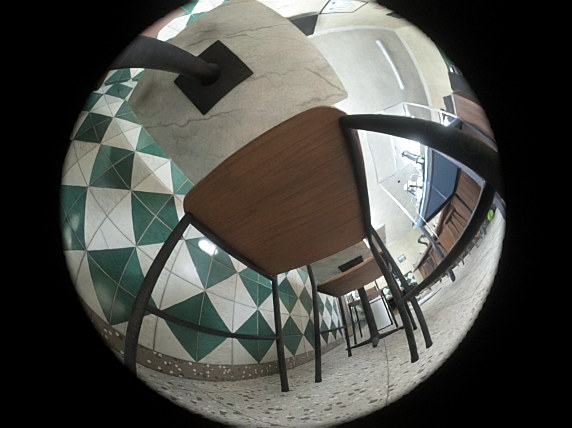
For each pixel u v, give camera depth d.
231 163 0.211
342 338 1.110
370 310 0.693
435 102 1.209
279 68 0.297
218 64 0.254
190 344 0.219
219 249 0.598
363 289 0.844
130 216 0.273
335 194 0.262
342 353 0.535
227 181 0.230
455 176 0.698
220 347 0.291
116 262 0.165
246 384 0.180
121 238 0.214
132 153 0.323
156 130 0.350
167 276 0.316
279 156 0.211
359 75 1.527
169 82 0.246
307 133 0.191
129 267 0.204
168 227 0.413
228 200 0.253
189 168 0.478
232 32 0.173
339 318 1.365
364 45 1.013
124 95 0.207
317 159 0.218
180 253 0.410
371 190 3.123
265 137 0.192
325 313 1.149
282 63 0.286
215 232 0.302
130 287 0.174
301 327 0.730
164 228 0.394
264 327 0.518
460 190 0.851
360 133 2.274
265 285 0.727
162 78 0.220
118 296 0.117
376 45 0.915
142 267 0.248
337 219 0.303
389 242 4.809
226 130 0.414
